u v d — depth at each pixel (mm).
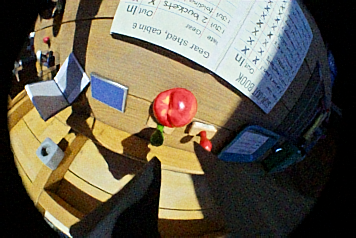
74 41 120
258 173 308
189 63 157
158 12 99
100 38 128
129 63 162
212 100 195
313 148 362
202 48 129
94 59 153
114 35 128
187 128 247
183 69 164
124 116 241
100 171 223
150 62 160
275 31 82
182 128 248
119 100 198
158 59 157
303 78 115
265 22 79
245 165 328
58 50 122
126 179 245
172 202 235
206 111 212
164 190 261
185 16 101
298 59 92
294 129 220
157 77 176
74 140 200
